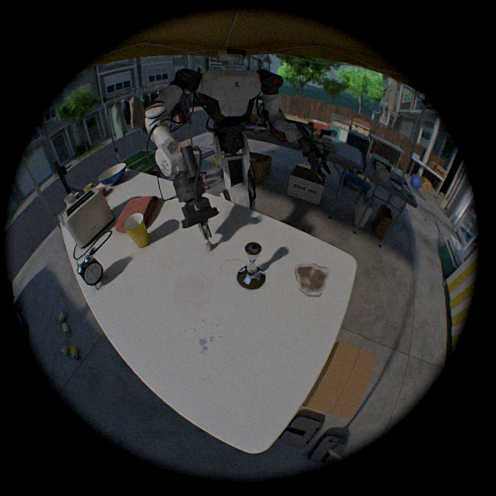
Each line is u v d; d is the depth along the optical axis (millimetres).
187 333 439
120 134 1193
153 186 948
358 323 1087
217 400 315
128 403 666
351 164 1268
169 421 639
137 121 1231
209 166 2706
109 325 423
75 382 623
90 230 633
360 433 462
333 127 4112
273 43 1138
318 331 435
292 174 1922
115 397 669
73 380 627
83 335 942
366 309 1154
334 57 958
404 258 1468
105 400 622
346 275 552
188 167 458
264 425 263
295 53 1154
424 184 2980
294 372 363
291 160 2910
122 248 637
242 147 889
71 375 652
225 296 518
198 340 428
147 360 372
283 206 1989
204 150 3148
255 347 417
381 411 533
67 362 717
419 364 673
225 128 747
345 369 654
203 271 575
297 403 300
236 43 1255
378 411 544
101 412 534
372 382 735
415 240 1660
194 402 306
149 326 442
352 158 1353
